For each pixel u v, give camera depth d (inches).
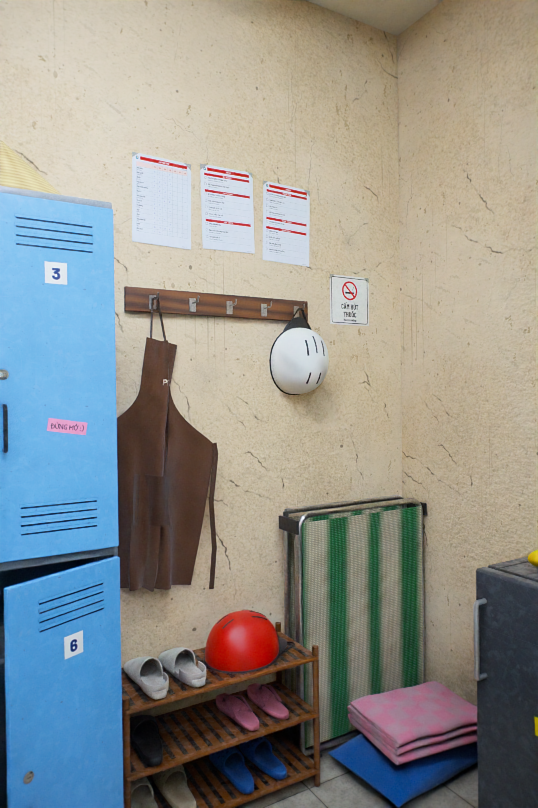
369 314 96.28
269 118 86.76
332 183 92.51
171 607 79.19
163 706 78.64
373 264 96.69
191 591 80.64
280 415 87.76
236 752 77.05
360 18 94.63
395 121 99.05
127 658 76.19
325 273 91.85
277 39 87.44
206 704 79.77
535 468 78.10
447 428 91.17
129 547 73.81
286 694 82.13
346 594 86.72
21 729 48.49
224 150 83.09
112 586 56.20
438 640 93.53
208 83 81.84
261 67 86.08
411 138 96.85
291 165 88.69
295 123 89.04
